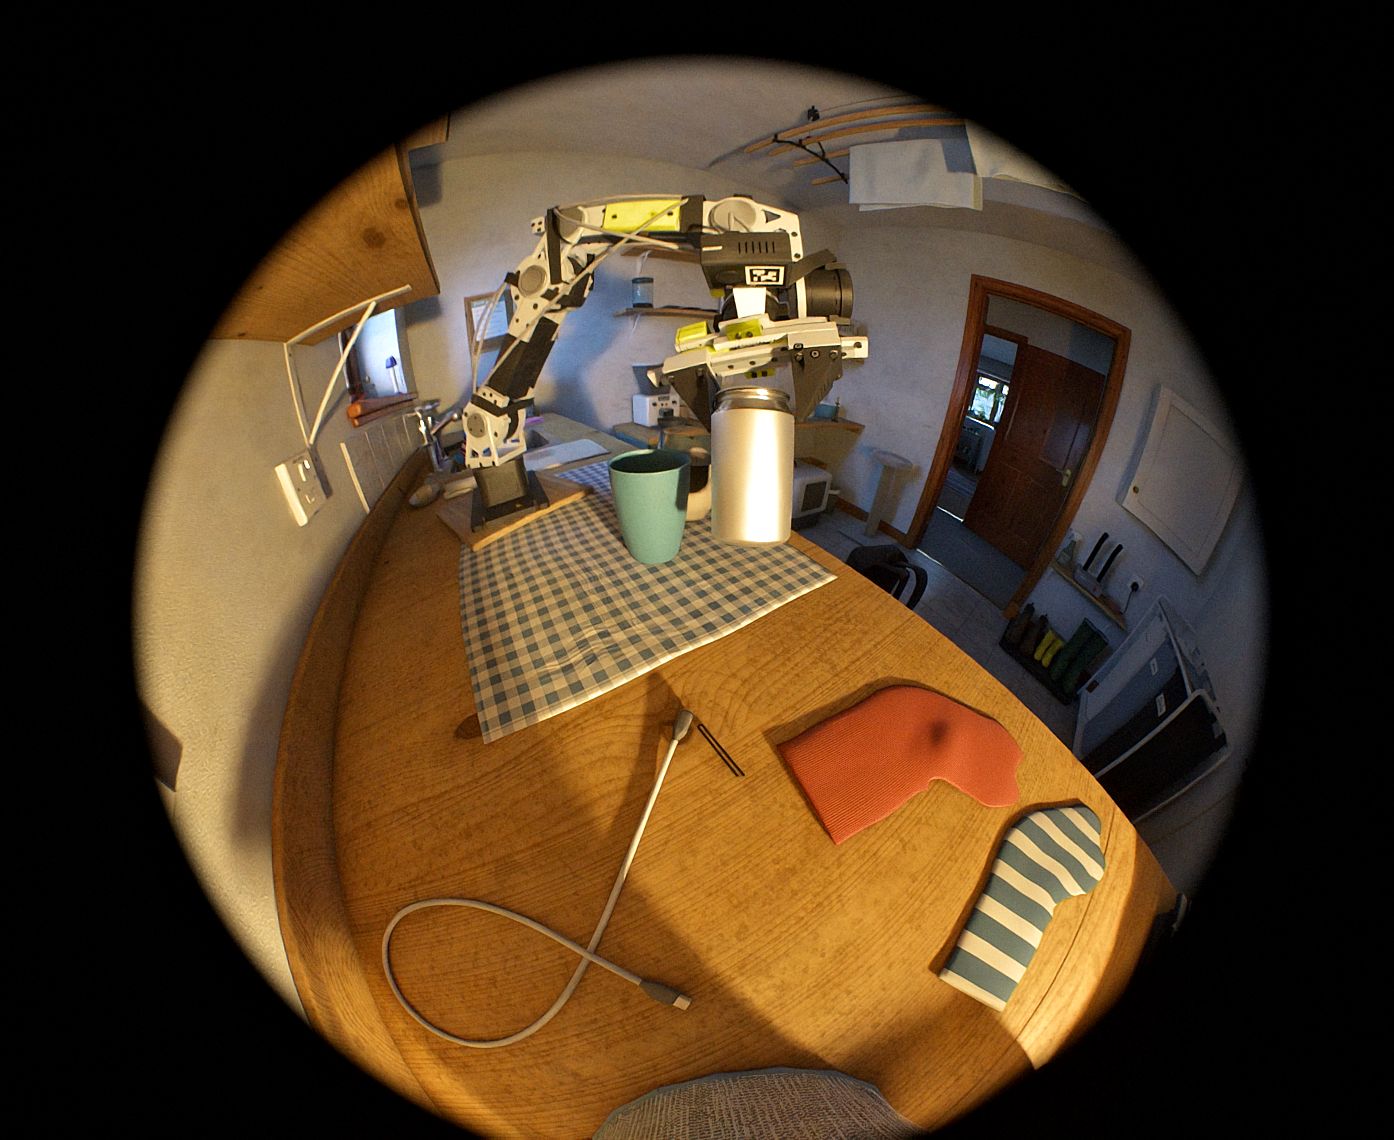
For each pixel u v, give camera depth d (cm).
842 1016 8.3
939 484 182.6
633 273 105.1
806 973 10.9
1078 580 105.7
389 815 15.0
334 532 28.8
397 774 17.5
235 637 8.7
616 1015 8.8
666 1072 6.0
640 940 12.6
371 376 60.1
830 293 21.1
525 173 38.9
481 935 11.0
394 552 41.2
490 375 31.0
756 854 16.7
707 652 28.3
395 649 26.6
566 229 17.5
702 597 33.4
